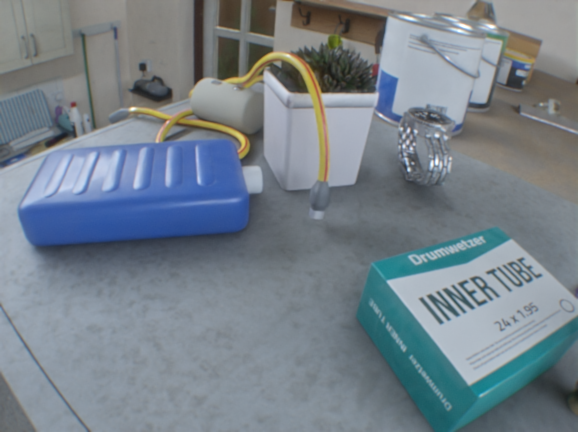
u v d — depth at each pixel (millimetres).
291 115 280
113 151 288
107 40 2656
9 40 1834
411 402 177
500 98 782
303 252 263
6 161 2039
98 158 277
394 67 520
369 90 287
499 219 316
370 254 267
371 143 414
